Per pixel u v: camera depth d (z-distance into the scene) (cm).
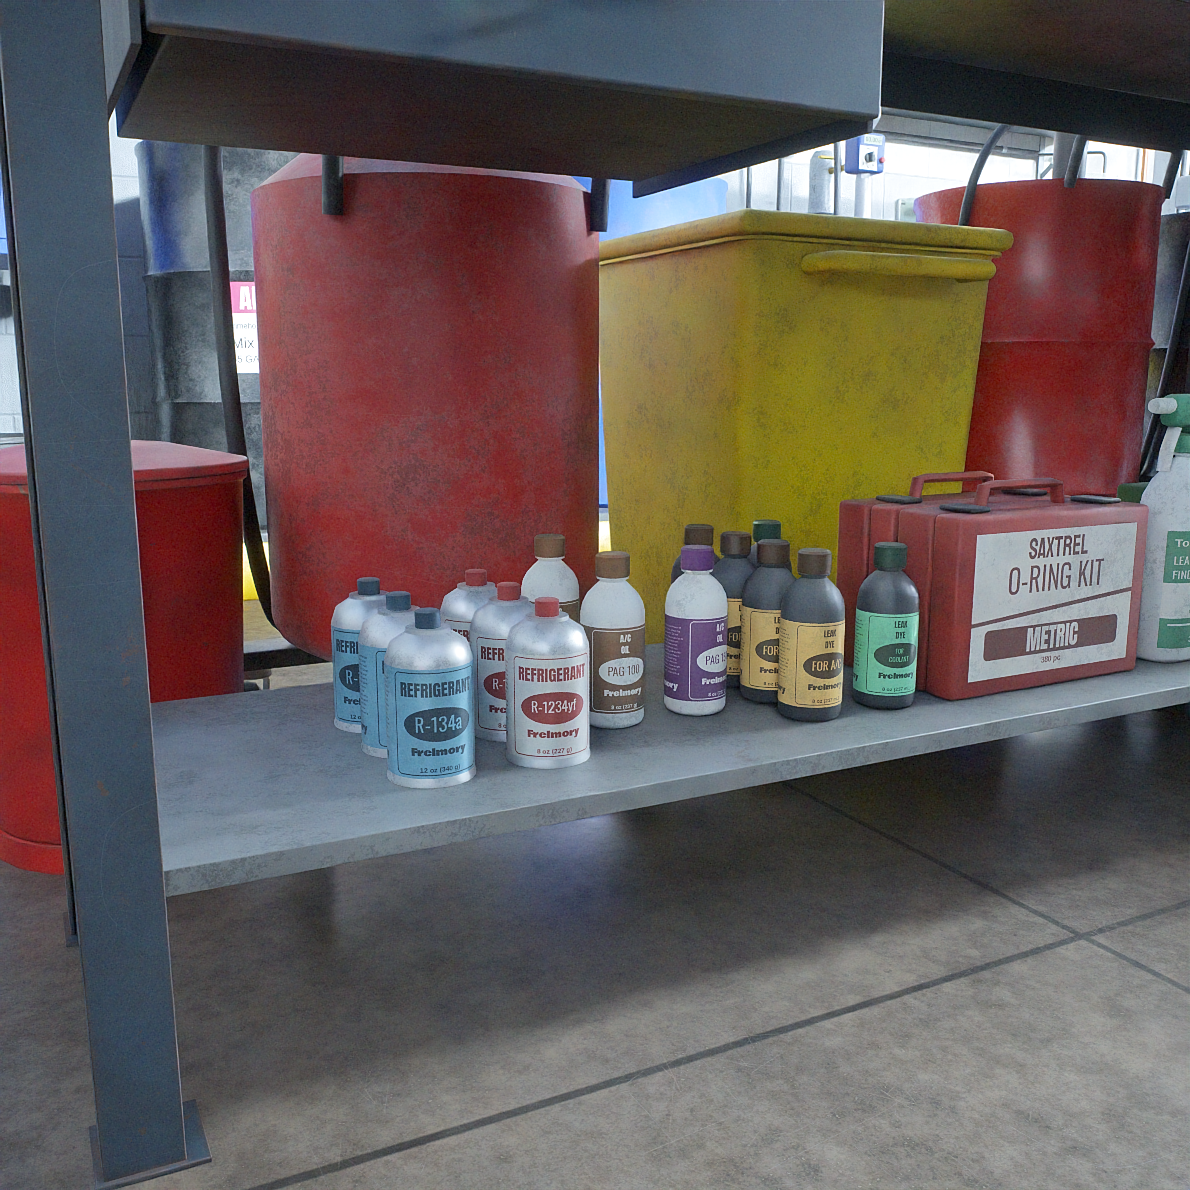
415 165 115.2
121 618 66.4
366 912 109.1
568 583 109.1
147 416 311.2
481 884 115.2
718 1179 72.5
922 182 416.5
